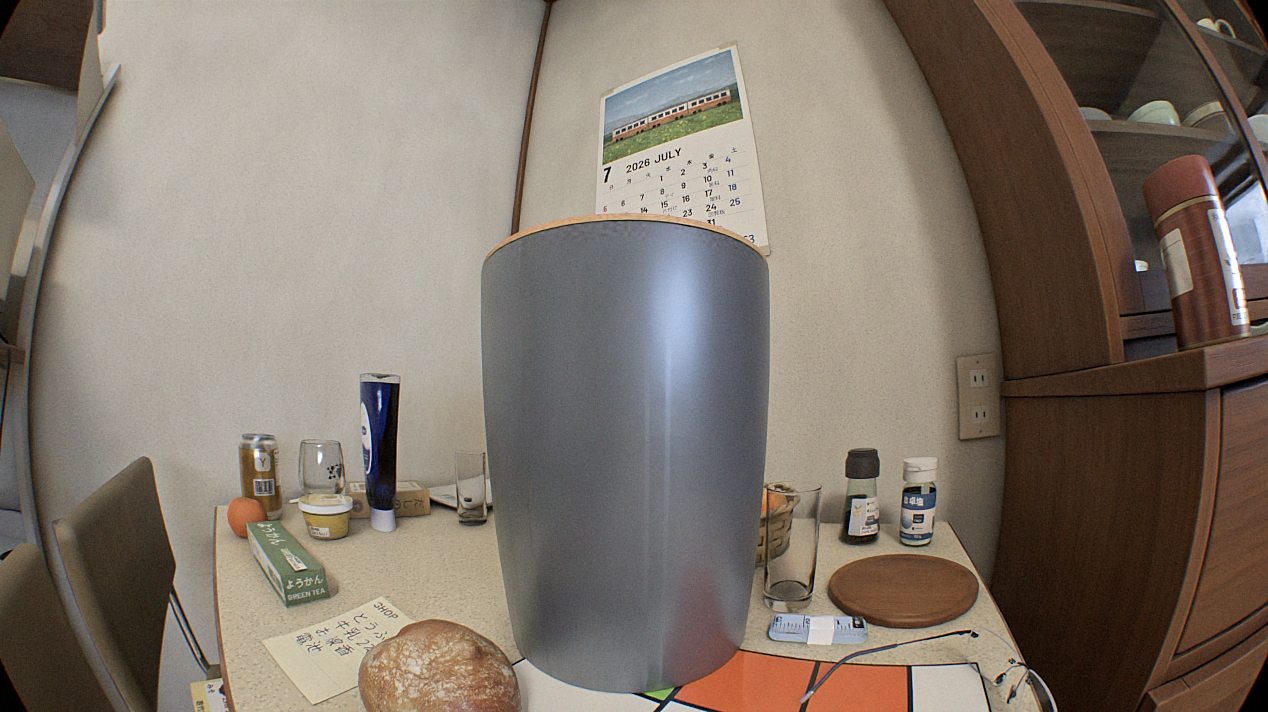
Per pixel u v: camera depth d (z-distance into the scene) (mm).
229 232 456
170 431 343
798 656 226
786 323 666
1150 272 131
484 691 148
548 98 1131
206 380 418
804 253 658
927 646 190
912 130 548
